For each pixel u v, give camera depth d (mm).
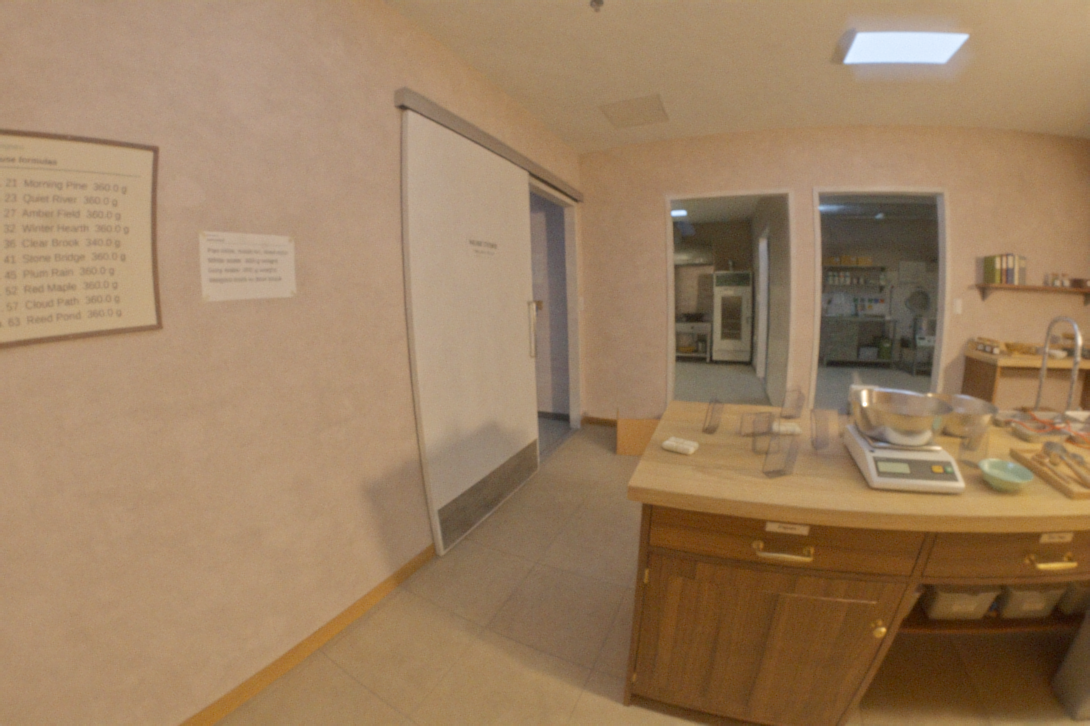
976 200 1845
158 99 634
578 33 1556
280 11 867
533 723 856
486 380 2015
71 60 418
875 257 5239
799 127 2405
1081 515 326
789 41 1439
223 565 835
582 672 1040
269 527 985
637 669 857
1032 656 554
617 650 1122
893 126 2060
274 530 999
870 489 617
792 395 2741
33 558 403
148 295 691
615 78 1981
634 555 1661
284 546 1024
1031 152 1529
